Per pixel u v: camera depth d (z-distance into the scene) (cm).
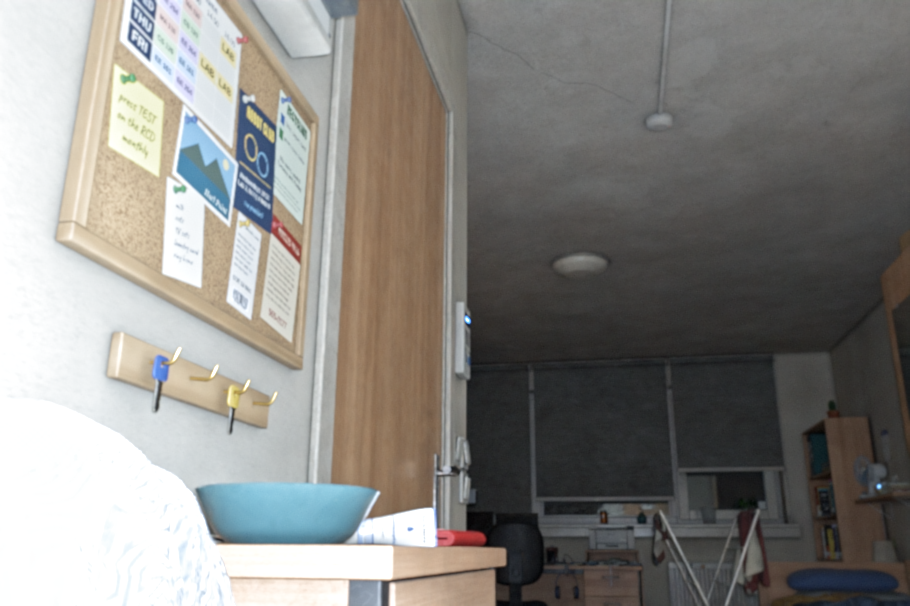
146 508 29.1
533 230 426.2
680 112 310.9
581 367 714.6
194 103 81.6
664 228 422.7
